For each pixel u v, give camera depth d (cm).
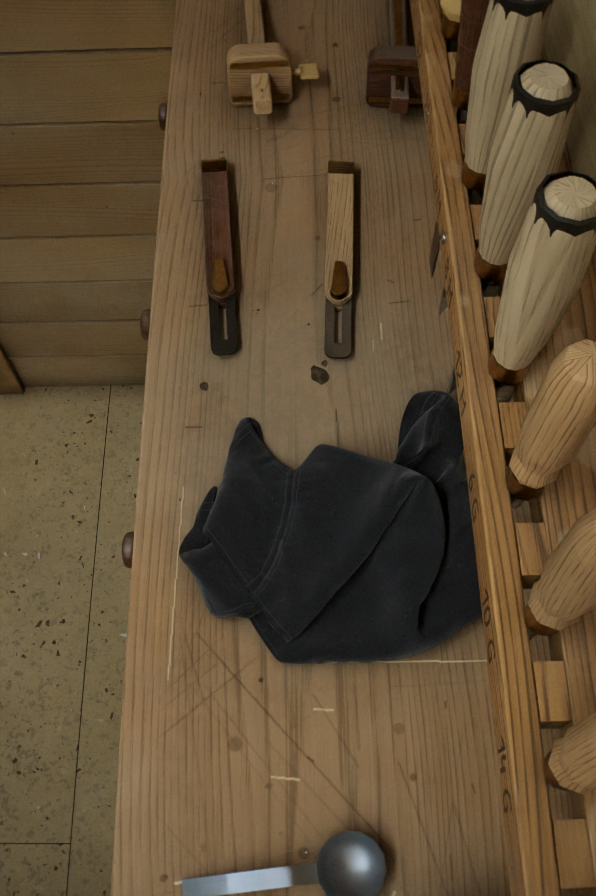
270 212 79.9
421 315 74.6
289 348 73.1
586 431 35.1
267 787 57.5
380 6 93.3
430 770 57.9
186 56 89.7
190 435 69.4
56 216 131.2
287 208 80.1
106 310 153.0
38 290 147.4
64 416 172.9
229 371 72.1
